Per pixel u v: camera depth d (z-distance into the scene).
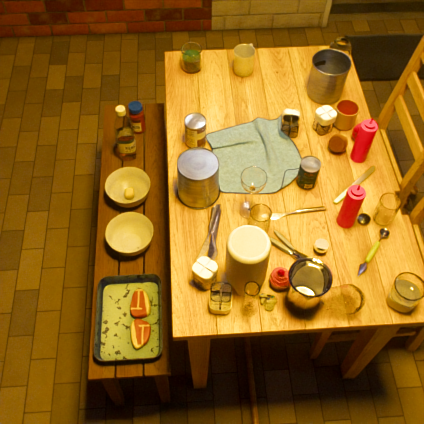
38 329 2.239
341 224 1.672
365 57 3.218
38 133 2.850
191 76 2.062
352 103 1.891
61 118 2.913
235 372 2.148
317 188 1.768
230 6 3.208
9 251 2.446
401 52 3.248
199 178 1.601
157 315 1.788
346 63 1.932
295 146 1.852
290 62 2.114
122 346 1.727
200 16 3.252
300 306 1.478
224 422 2.041
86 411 2.057
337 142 1.812
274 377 2.139
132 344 1.731
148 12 3.204
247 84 2.041
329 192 1.759
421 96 1.986
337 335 2.035
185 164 1.630
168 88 2.023
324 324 1.502
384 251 1.637
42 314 2.277
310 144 1.875
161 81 3.085
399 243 1.653
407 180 2.062
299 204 1.731
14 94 3.012
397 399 2.097
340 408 2.075
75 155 2.769
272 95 2.009
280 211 1.715
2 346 2.197
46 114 2.928
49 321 2.260
